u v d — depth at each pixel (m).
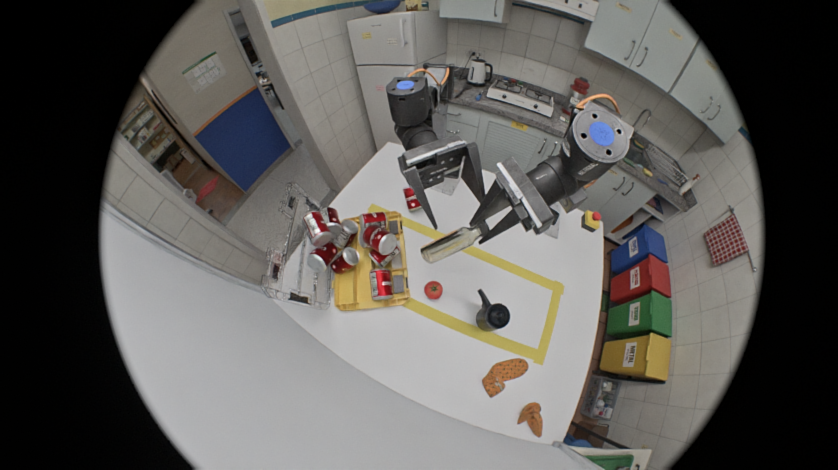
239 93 1.305
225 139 1.418
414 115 0.268
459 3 0.770
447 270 0.648
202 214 0.711
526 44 1.026
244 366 0.191
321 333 0.542
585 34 0.650
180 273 0.223
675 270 0.829
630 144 1.091
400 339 0.543
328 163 1.576
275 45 0.649
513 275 0.635
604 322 1.267
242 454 0.068
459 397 0.457
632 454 0.296
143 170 0.312
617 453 0.325
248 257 1.125
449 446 0.269
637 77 0.740
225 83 1.094
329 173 1.683
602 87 0.979
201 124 1.074
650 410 0.525
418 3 0.797
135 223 0.136
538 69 1.153
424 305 0.593
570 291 0.596
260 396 0.161
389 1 0.772
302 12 0.636
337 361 0.466
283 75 0.823
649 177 0.896
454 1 0.766
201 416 0.068
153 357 0.064
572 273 0.628
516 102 1.165
